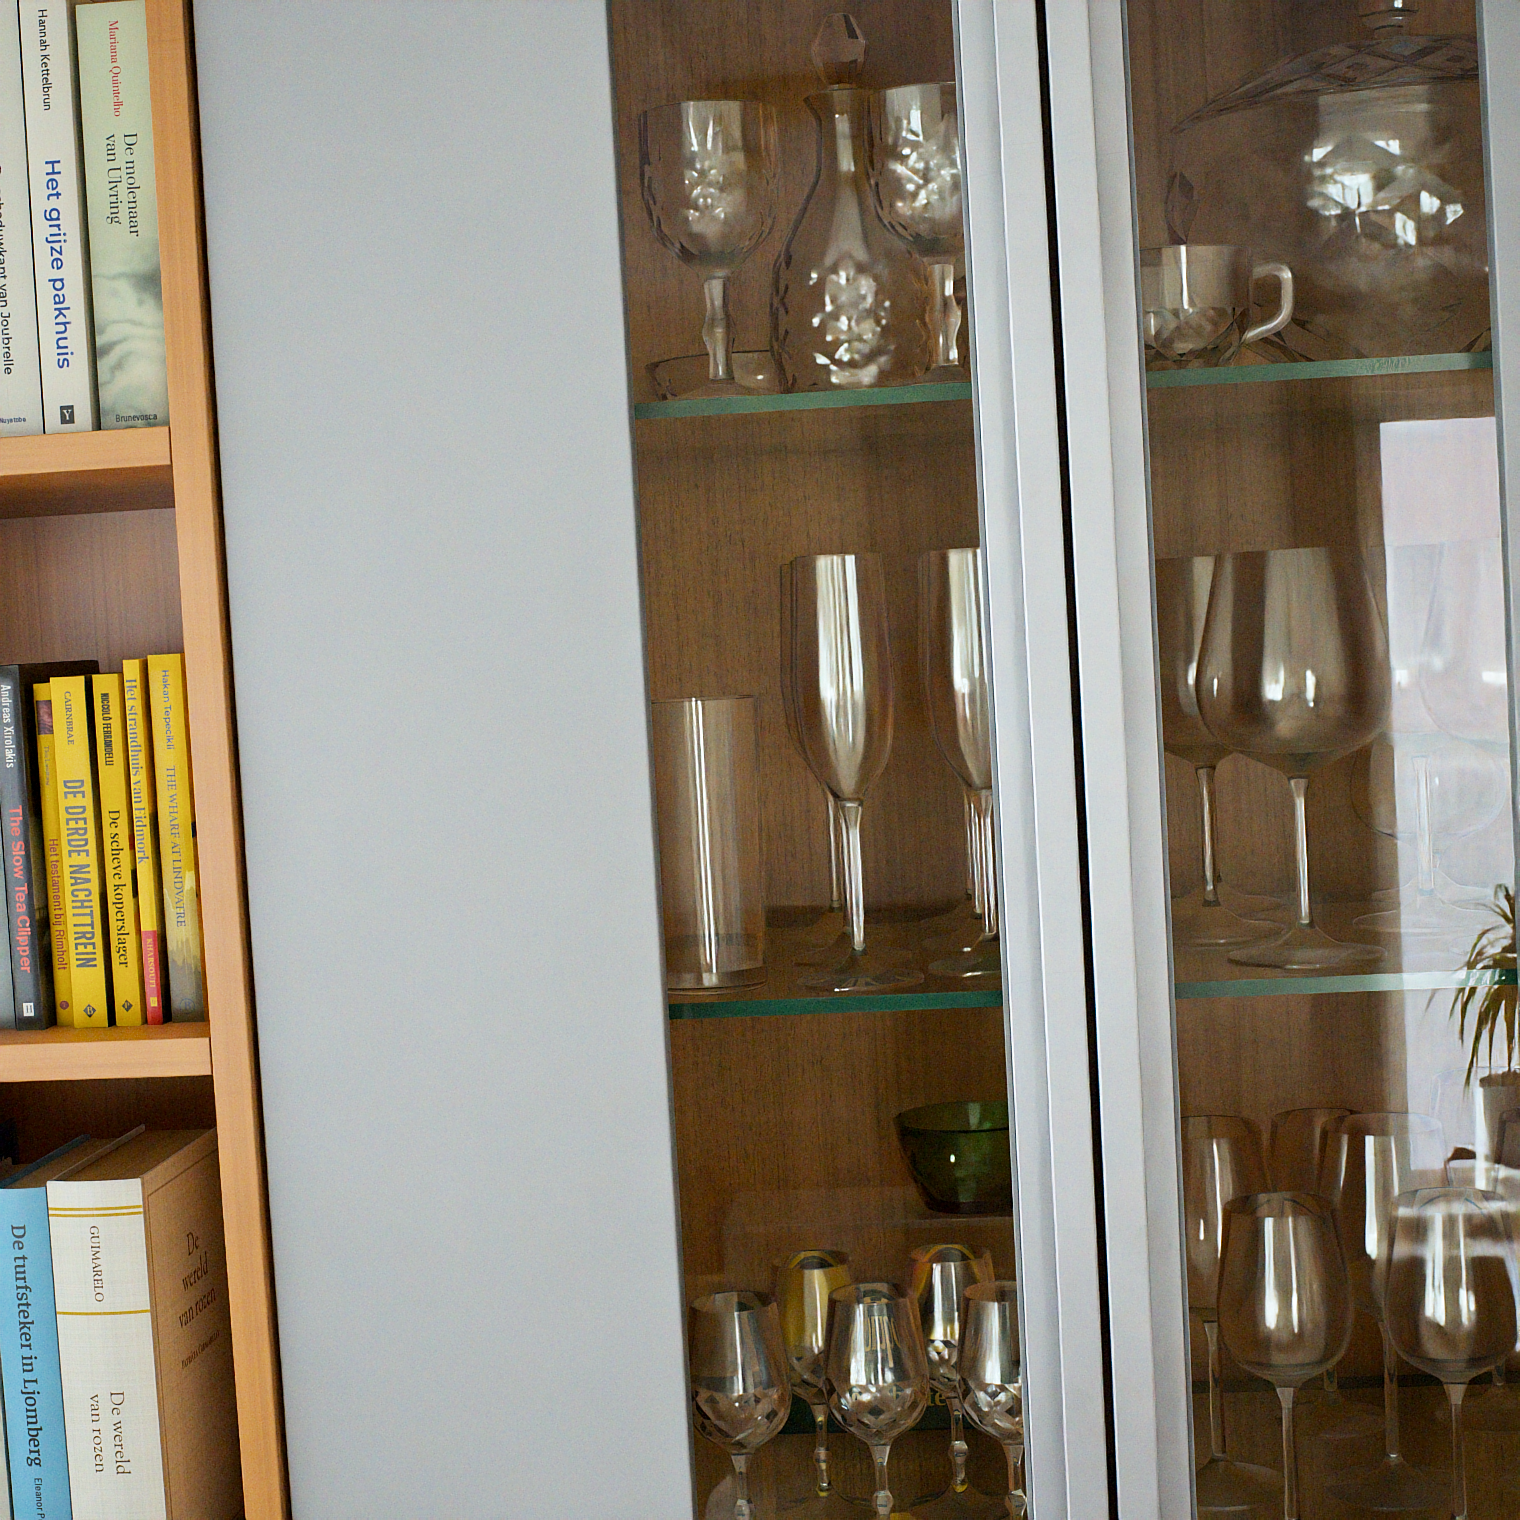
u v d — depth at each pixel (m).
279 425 1.284
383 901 1.293
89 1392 1.367
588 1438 1.299
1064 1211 1.239
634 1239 1.290
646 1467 1.296
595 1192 1.291
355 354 1.278
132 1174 1.389
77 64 1.335
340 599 1.286
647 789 1.276
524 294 1.268
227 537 1.289
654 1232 1.289
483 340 1.271
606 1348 1.295
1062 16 1.207
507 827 1.284
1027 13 1.208
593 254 1.264
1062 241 1.213
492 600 1.278
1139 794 1.255
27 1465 1.377
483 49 1.263
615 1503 1.299
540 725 1.280
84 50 1.326
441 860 1.288
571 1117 1.290
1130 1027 1.231
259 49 1.274
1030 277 1.215
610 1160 1.289
